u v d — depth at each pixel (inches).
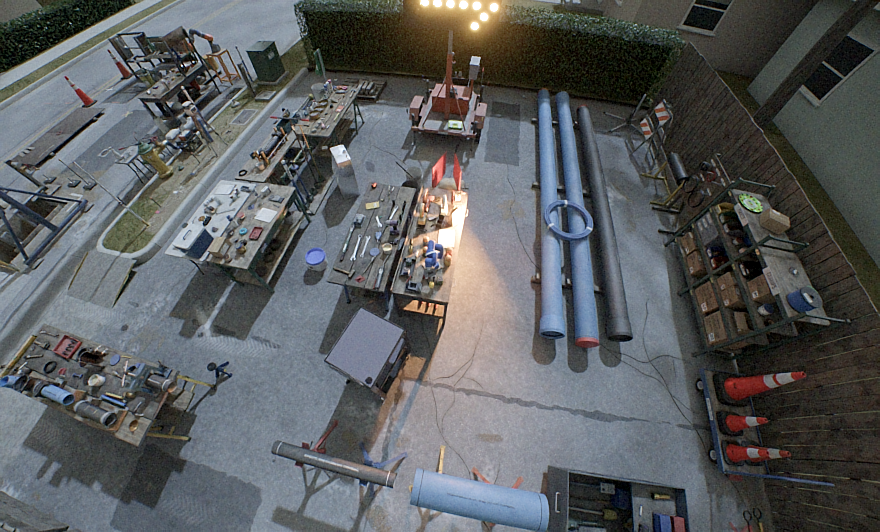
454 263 143.08
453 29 173.16
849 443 89.83
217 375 144.96
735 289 132.91
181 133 225.11
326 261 178.61
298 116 237.80
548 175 205.04
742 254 129.91
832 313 103.83
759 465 113.38
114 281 170.69
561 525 98.39
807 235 118.58
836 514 88.69
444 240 150.18
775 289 110.70
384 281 140.38
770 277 113.78
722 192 156.30
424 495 89.71
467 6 161.09
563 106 254.93
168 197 206.16
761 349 128.68
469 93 230.89
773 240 123.93
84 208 207.30
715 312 142.65
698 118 202.71
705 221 158.30
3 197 157.20
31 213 173.24
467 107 231.10
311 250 175.22
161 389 106.81
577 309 154.33
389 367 124.07
